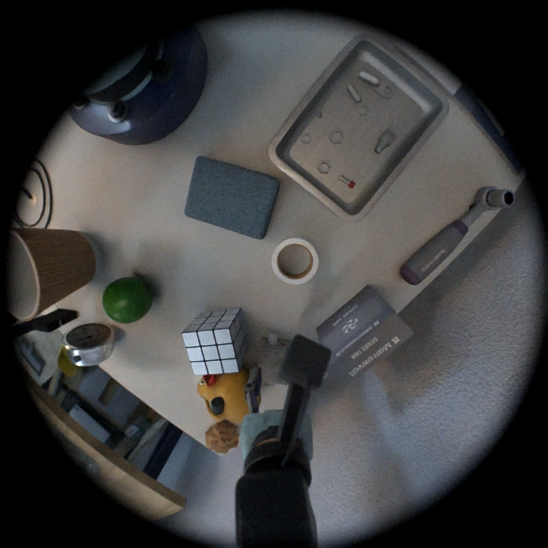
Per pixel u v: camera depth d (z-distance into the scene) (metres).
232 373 0.292
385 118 0.235
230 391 0.275
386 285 0.288
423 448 0.193
